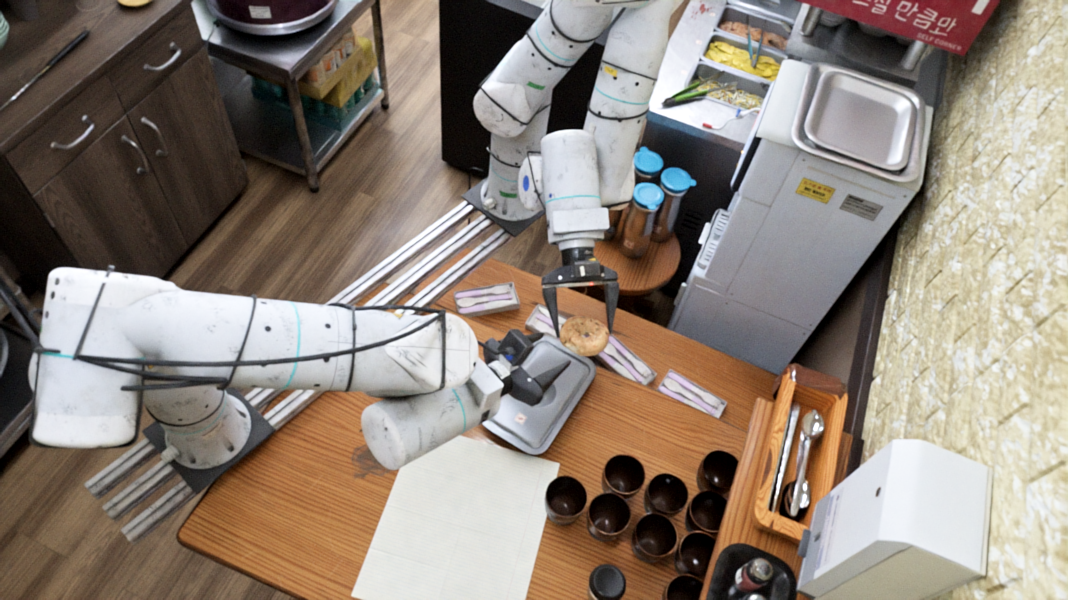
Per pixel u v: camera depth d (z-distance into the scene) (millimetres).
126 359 709
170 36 2069
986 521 851
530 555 1403
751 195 1727
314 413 1528
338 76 2621
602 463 1522
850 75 1657
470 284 2125
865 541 883
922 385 1215
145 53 2007
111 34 1941
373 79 3033
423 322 930
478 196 1855
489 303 2065
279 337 823
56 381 727
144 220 2258
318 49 2416
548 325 2053
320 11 2369
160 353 788
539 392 1157
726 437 1580
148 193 2230
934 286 1342
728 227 1834
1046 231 998
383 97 3047
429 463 1489
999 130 1324
